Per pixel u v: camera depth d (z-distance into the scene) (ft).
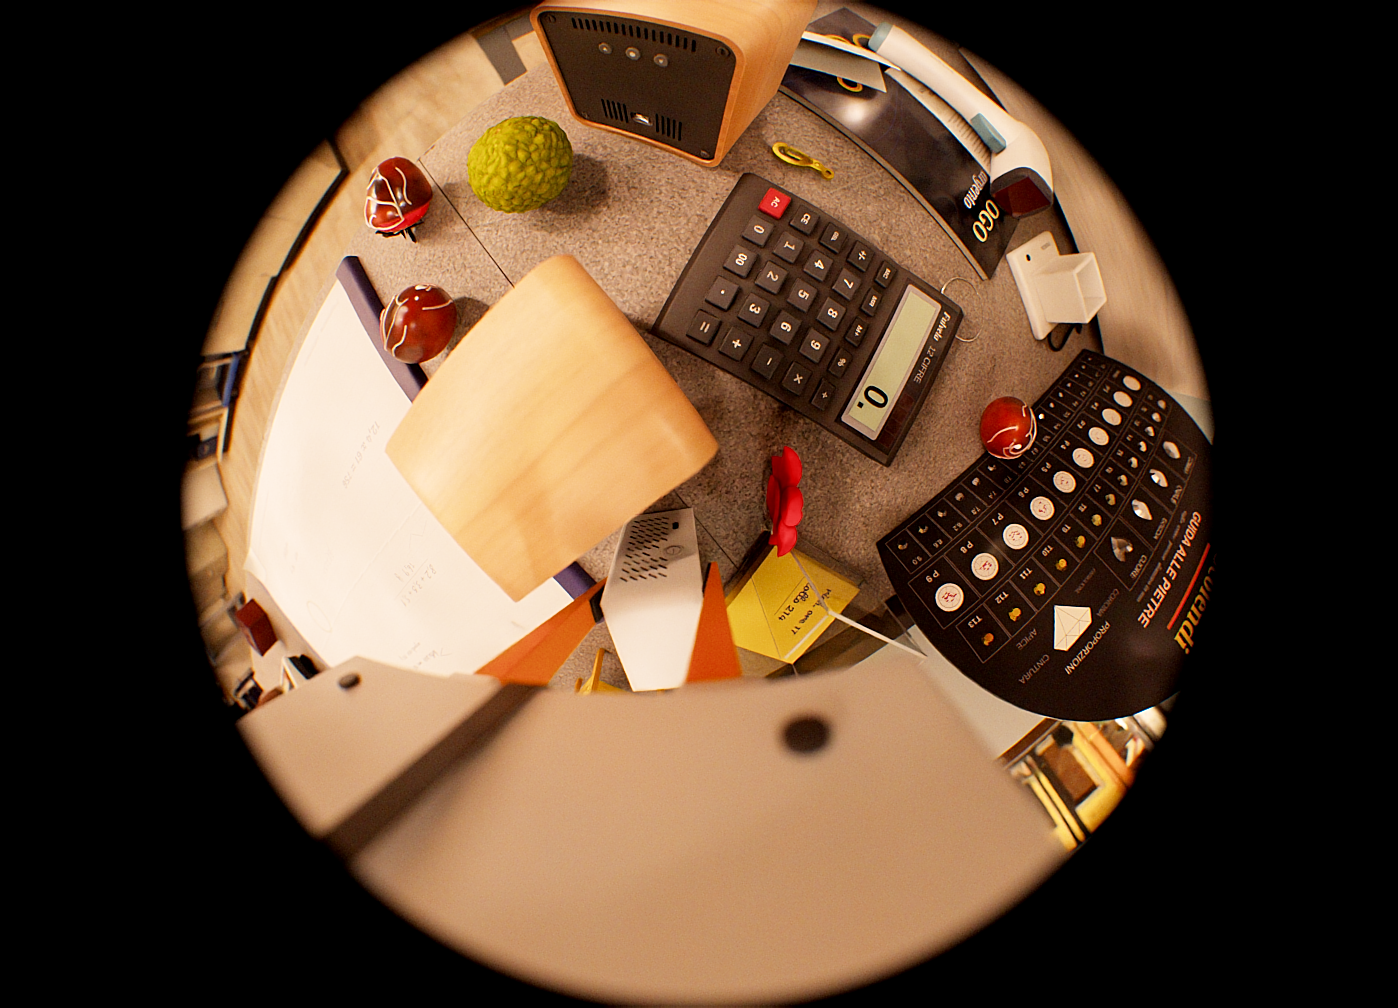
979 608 0.530
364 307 0.440
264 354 2.493
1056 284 0.443
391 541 0.648
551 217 0.470
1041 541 0.505
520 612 0.742
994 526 0.598
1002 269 0.536
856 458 0.691
